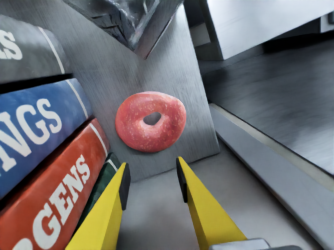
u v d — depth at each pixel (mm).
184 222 202
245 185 222
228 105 488
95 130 229
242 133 310
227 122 367
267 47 1115
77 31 213
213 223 72
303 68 568
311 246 145
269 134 305
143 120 259
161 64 236
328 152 228
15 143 108
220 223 72
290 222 166
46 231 109
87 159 184
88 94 239
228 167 262
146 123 261
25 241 94
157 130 245
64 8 205
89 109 234
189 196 97
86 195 164
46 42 184
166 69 238
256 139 281
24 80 141
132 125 233
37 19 206
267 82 558
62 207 128
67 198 136
